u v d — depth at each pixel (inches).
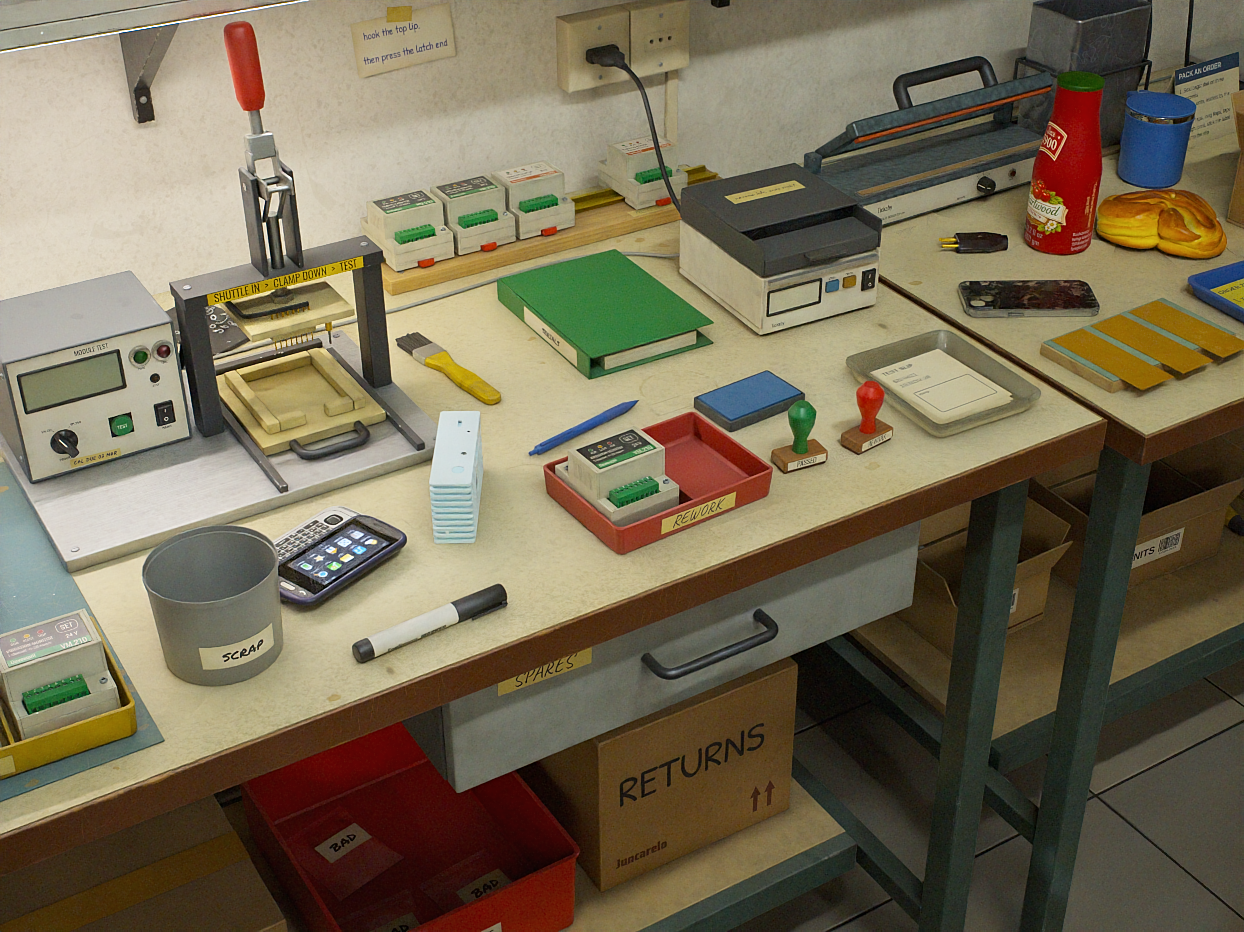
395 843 83.57
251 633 50.88
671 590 55.92
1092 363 70.21
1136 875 92.46
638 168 78.95
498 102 78.26
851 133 80.23
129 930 70.95
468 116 77.76
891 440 63.30
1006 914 90.11
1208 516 98.93
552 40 78.27
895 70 90.37
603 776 77.02
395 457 61.32
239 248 74.69
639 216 78.50
